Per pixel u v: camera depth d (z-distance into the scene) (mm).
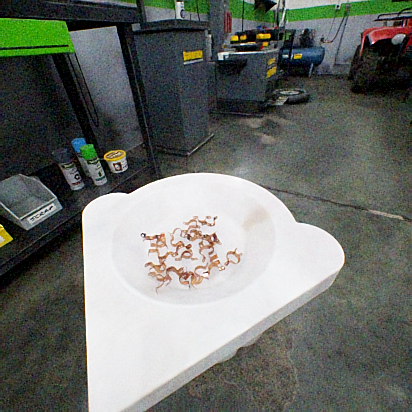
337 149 1702
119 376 282
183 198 657
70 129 1409
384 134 1897
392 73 3071
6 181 913
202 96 1741
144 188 651
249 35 3470
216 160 1658
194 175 699
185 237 548
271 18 4660
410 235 956
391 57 3012
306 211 1123
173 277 470
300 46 4561
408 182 1286
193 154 1769
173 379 285
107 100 1600
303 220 1069
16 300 802
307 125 2192
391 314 694
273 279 384
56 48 644
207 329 323
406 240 934
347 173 1405
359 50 3805
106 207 584
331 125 2154
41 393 579
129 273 432
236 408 536
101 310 355
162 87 1520
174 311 347
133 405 267
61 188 1064
